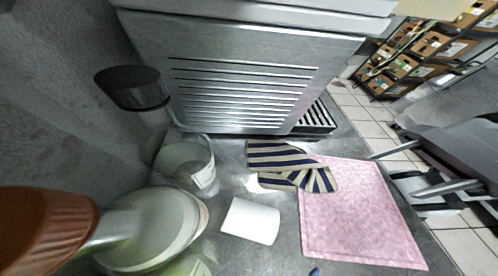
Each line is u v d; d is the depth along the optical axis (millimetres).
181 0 153
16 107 125
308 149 424
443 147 184
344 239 283
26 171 134
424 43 1454
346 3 158
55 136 155
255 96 280
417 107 1340
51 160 153
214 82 248
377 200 341
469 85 1058
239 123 363
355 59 2499
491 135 174
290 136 450
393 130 1630
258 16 167
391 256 272
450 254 903
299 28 183
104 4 207
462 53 1413
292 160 361
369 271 258
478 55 1391
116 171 247
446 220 1037
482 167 165
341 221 303
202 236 267
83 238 51
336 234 287
